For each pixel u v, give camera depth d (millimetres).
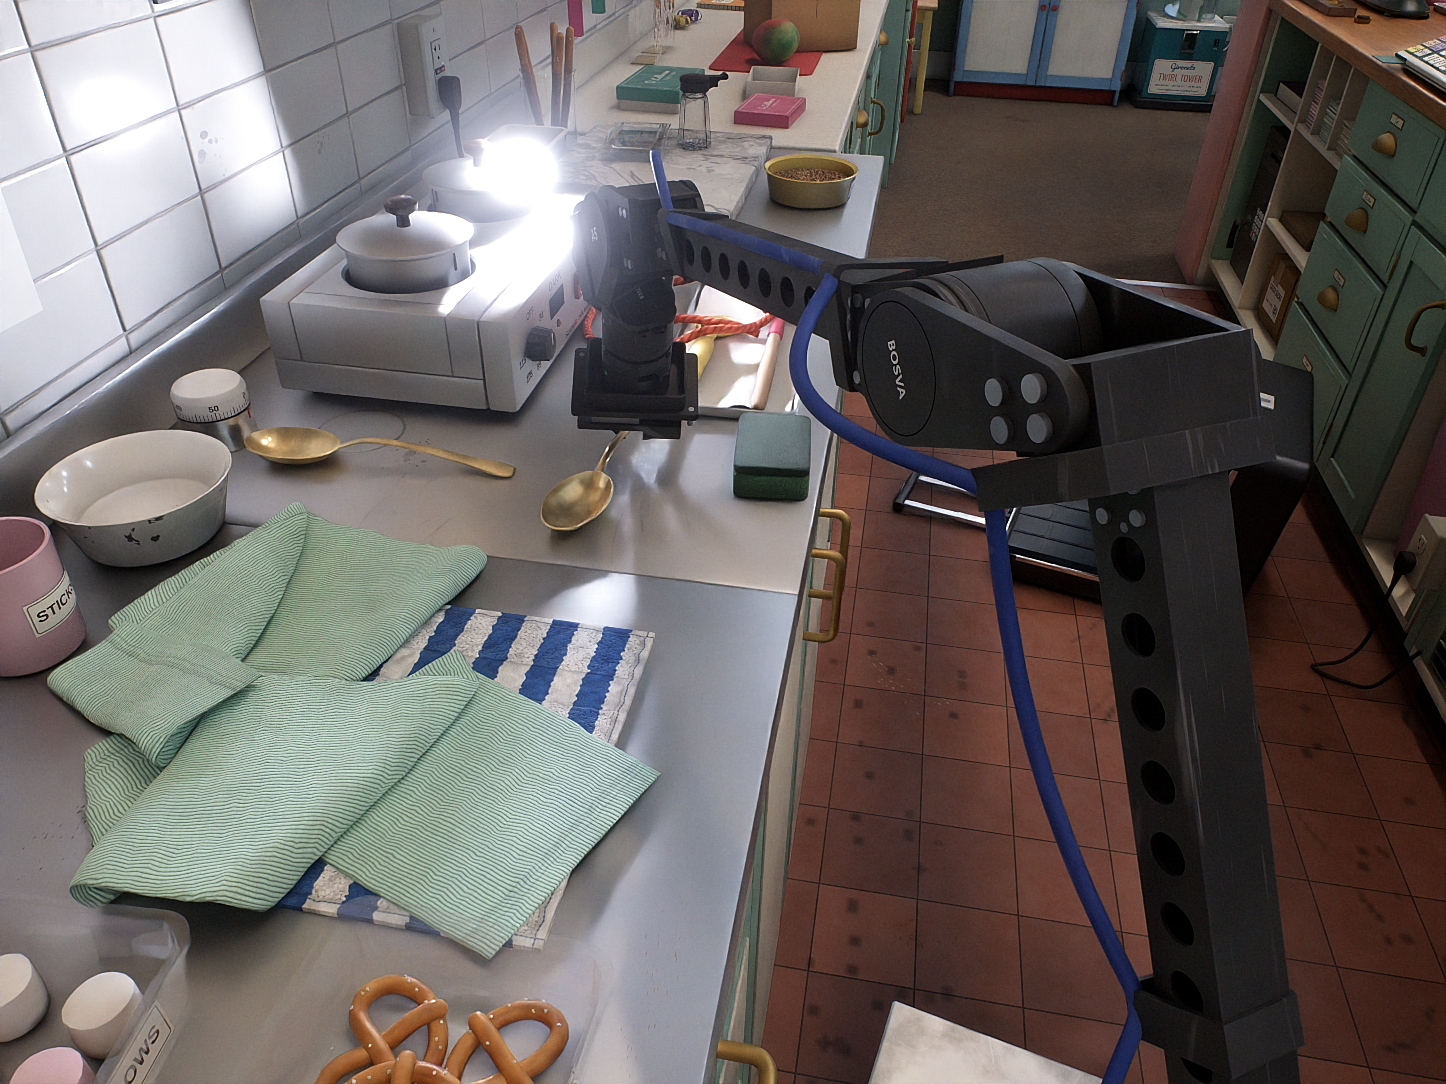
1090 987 1519
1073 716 1964
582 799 625
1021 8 5582
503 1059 487
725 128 1878
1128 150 5082
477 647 737
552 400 1043
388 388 1002
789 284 614
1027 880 1666
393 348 976
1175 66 5623
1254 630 2176
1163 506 345
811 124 1911
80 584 794
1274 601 2255
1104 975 1535
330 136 1249
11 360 833
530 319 997
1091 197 4482
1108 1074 398
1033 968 1542
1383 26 2726
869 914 1611
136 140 939
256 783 600
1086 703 1993
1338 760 1886
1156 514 344
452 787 630
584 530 863
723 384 1068
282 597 779
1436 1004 1507
